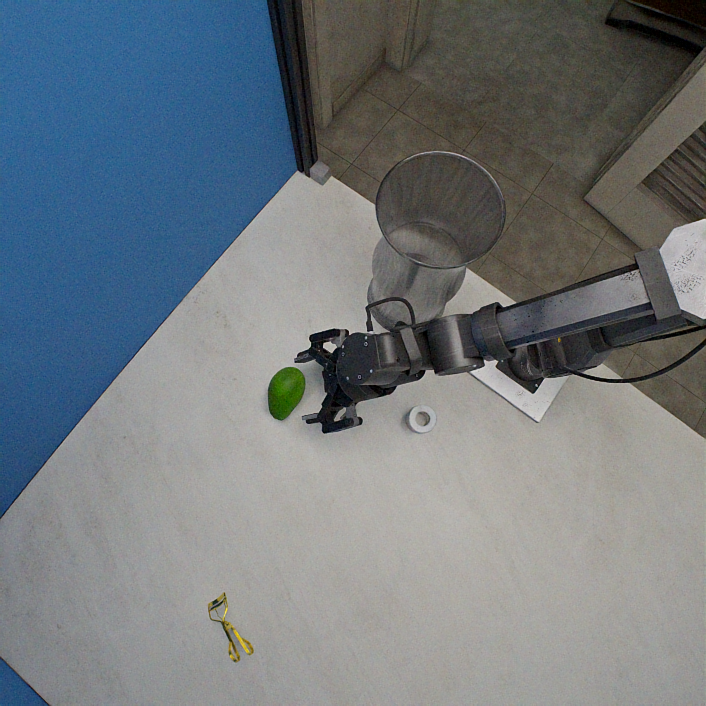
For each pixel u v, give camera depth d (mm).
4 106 339
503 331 447
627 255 1710
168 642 662
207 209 672
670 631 664
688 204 1545
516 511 704
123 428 730
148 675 651
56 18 329
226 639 663
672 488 710
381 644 663
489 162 1793
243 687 649
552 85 1878
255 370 751
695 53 1930
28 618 666
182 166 566
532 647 661
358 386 560
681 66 1912
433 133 1821
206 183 630
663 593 676
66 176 431
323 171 799
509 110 1848
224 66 515
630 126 1837
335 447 725
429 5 1699
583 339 558
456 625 668
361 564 687
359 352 489
